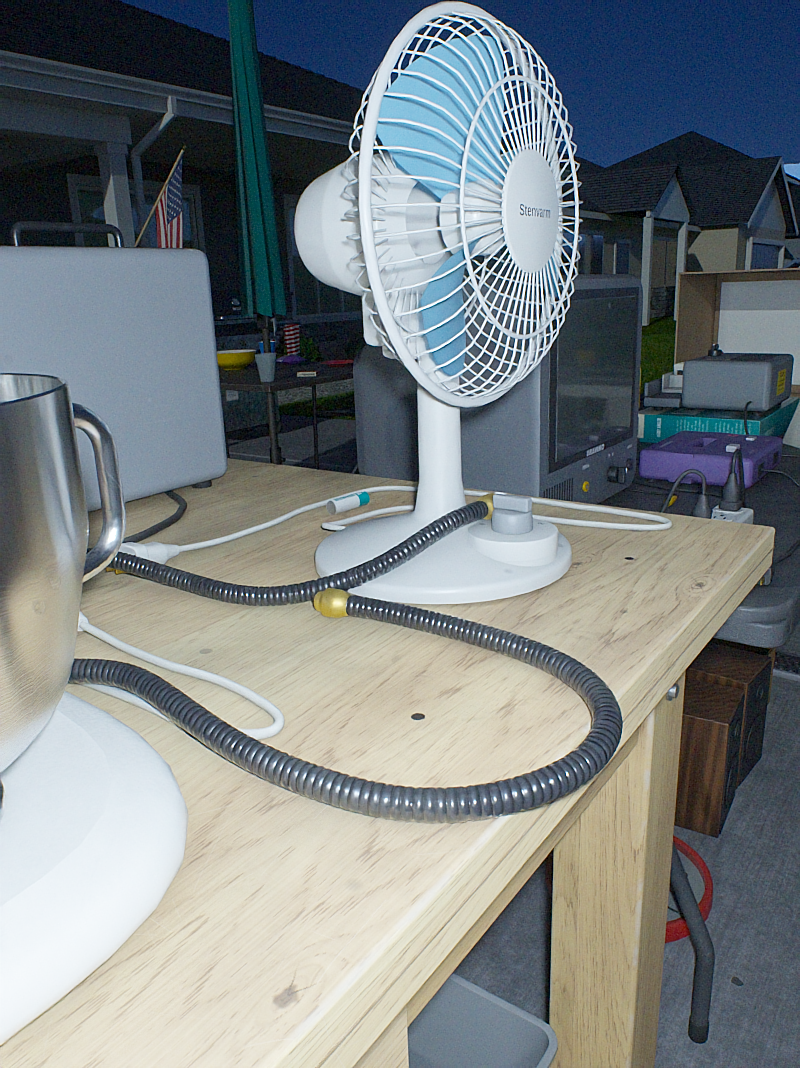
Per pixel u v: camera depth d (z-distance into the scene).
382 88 0.468
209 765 0.389
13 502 0.224
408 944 0.290
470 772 0.375
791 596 0.880
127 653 0.516
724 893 1.464
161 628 0.556
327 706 0.441
